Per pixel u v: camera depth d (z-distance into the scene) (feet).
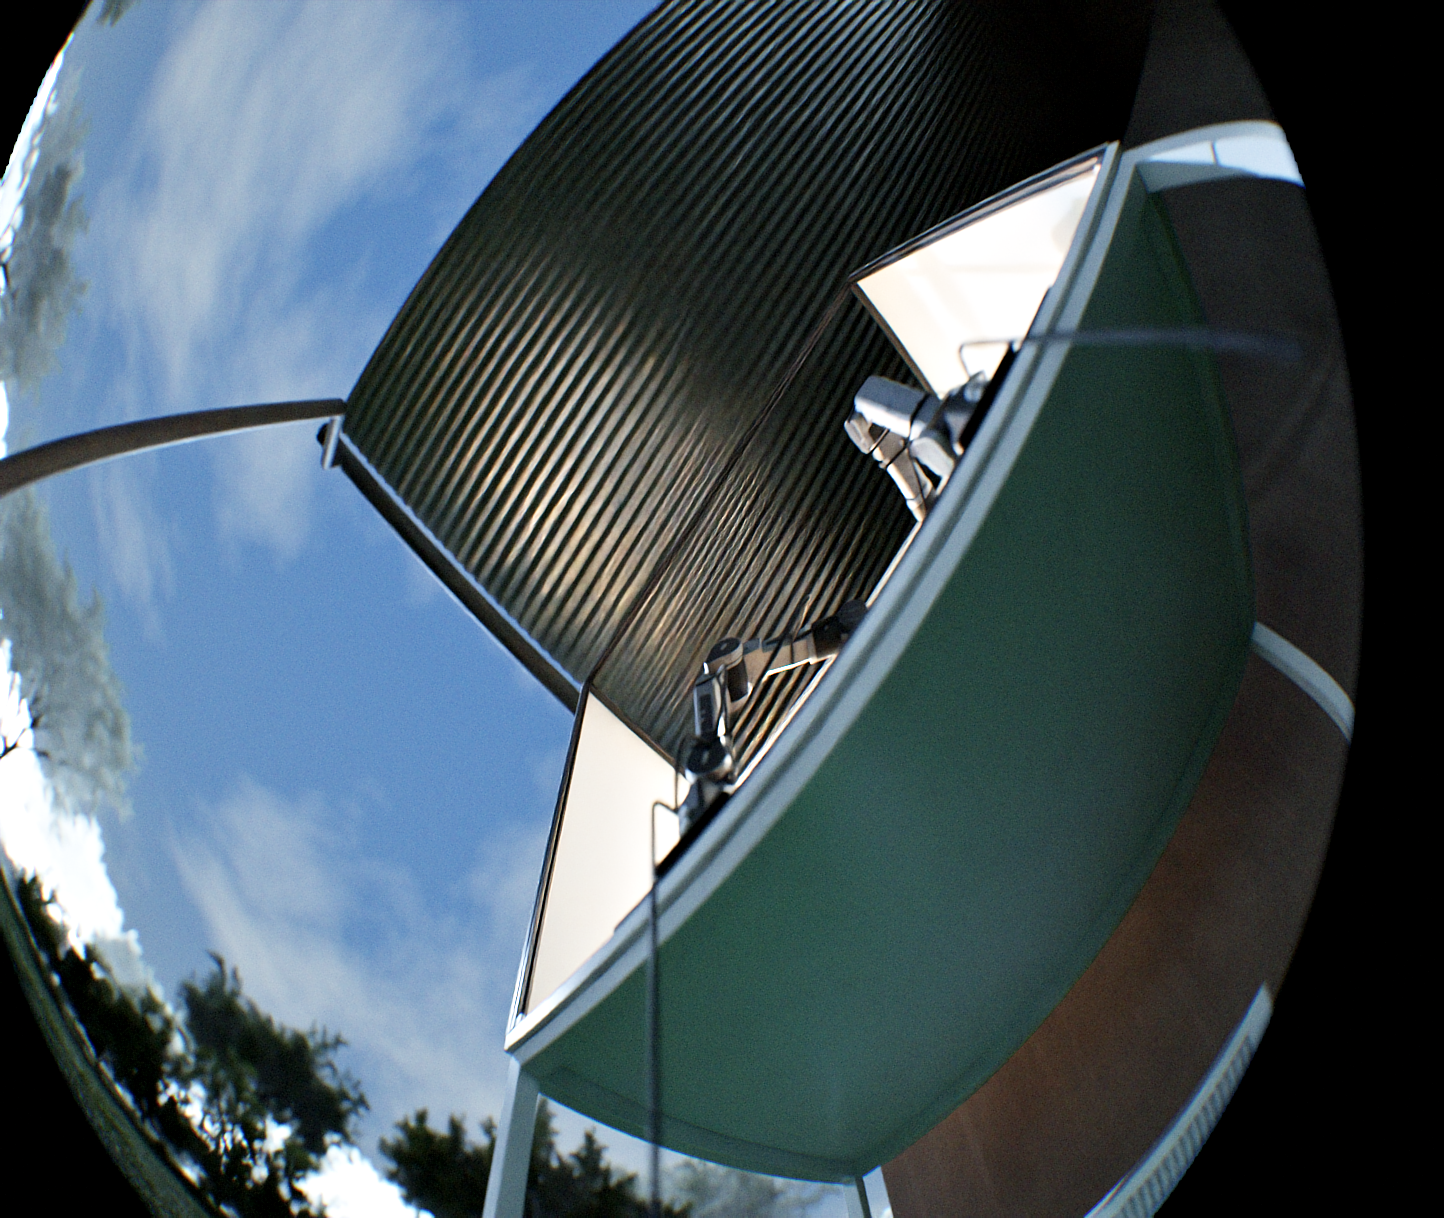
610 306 8.672
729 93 8.742
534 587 8.772
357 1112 35.207
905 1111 2.110
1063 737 1.550
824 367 9.338
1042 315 1.296
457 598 8.199
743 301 9.032
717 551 9.193
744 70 8.802
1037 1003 1.916
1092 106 10.718
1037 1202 1.322
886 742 1.519
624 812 4.159
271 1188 12.204
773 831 1.440
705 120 8.705
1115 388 1.278
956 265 2.905
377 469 8.179
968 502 1.356
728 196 8.863
